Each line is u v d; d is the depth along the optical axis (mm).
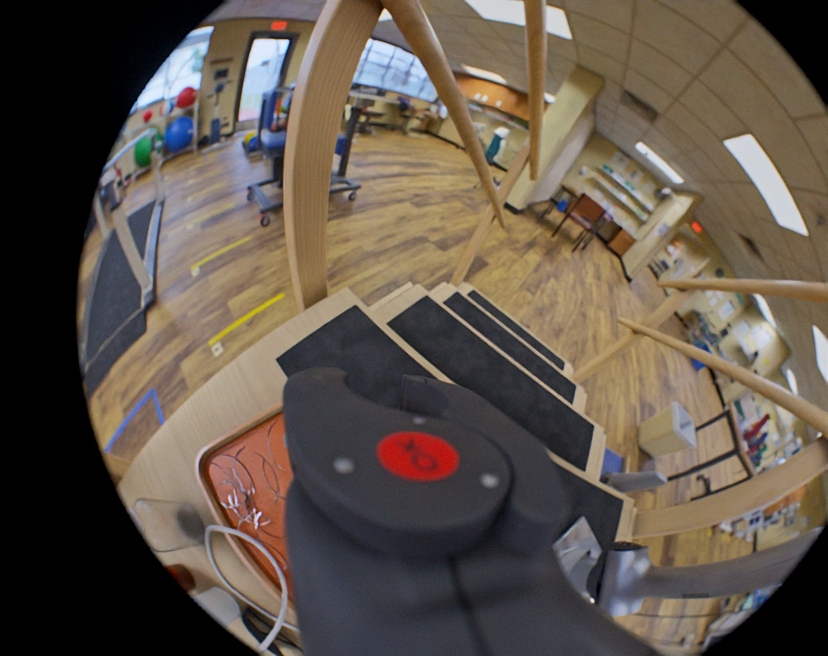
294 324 289
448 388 98
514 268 2005
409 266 1410
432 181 2673
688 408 2071
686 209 2758
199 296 549
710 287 500
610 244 5061
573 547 221
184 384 341
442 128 5799
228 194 959
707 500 178
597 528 262
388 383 312
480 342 652
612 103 2062
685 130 1303
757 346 2893
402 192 2091
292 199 194
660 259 8369
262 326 718
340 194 1612
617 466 672
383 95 1065
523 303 1709
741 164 859
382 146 3108
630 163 4144
